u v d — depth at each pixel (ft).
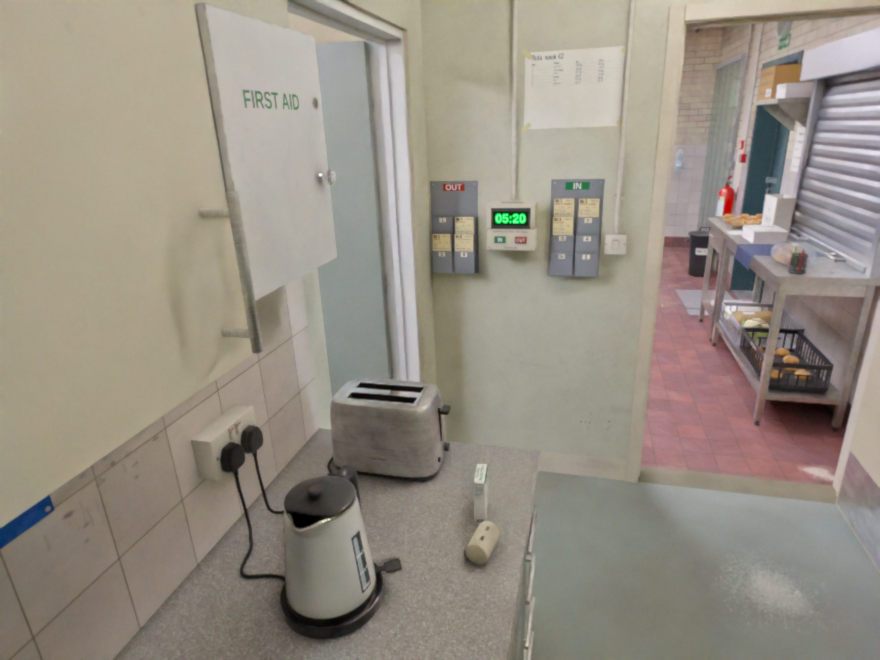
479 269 8.534
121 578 2.959
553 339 8.629
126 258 1.538
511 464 4.500
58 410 1.361
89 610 2.771
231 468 3.498
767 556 7.475
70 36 1.338
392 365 8.627
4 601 2.349
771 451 9.802
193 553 3.517
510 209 7.759
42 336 1.310
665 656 6.139
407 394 4.353
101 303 1.466
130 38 1.511
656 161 7.371
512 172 7.854
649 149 7.383
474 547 3.445
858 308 10.172
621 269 8.009
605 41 7.080
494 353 8.958
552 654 6.212
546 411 9.086
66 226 1.355
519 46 7.341
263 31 3.139
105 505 2.832
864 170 9.895
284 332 4.453
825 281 9.392
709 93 23.203
